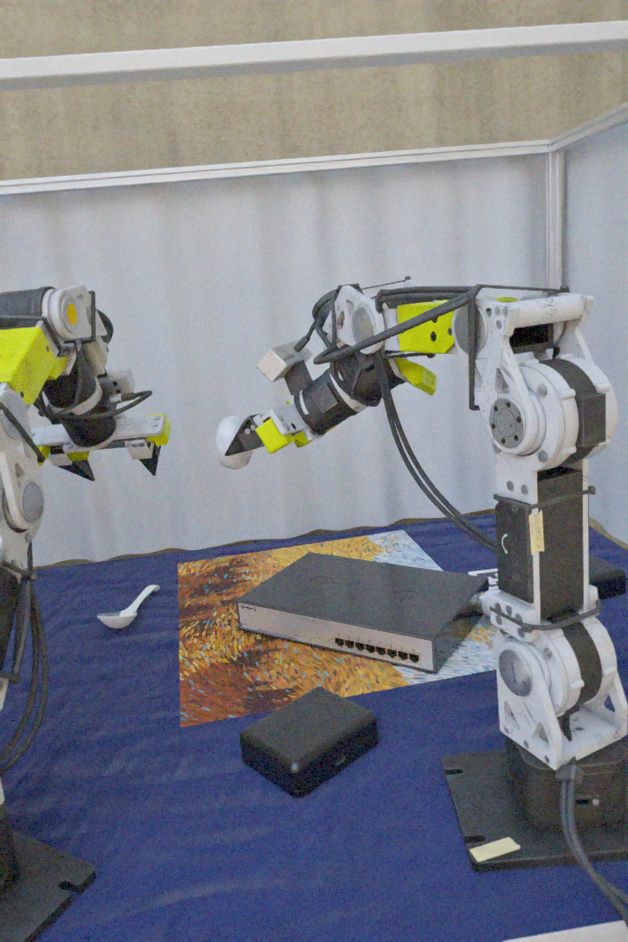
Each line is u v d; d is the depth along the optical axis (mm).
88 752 729
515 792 597
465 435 1309
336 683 812
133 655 920
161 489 1274
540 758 555
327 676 829
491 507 1357
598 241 1127
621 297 1077
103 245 1161
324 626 878
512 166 1196
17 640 622
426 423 1289
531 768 553
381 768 665
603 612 920
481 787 616
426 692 780
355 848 574
